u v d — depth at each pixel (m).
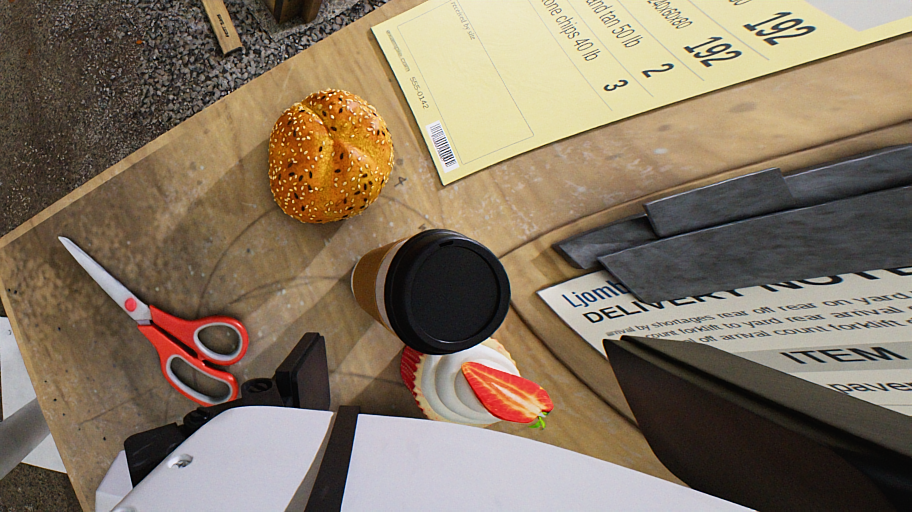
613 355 0.072
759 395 0.056
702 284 0.182
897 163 0.174
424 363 0.199
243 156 0.286
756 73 0.186
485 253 0.139
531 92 0.207
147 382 0.309
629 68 0.196
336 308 0.257
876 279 0.175
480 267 0.142
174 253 0.305
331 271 0.259
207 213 0.296
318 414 0.070
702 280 0.182
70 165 1.197
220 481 0.056
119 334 0.319
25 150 1.260
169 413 0.301
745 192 0.176
